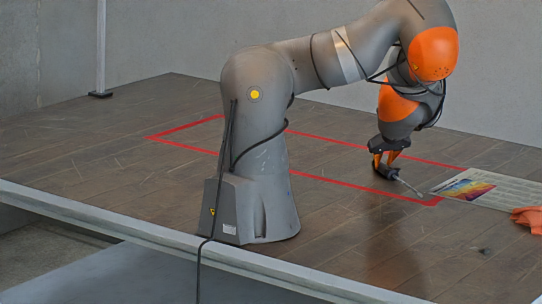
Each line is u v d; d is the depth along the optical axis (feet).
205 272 14.306
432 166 12.085
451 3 13.585
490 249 10.005
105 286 13.771
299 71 9.932
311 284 9.536
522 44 13.225
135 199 10.787
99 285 13.788
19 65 16.903
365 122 13.497
